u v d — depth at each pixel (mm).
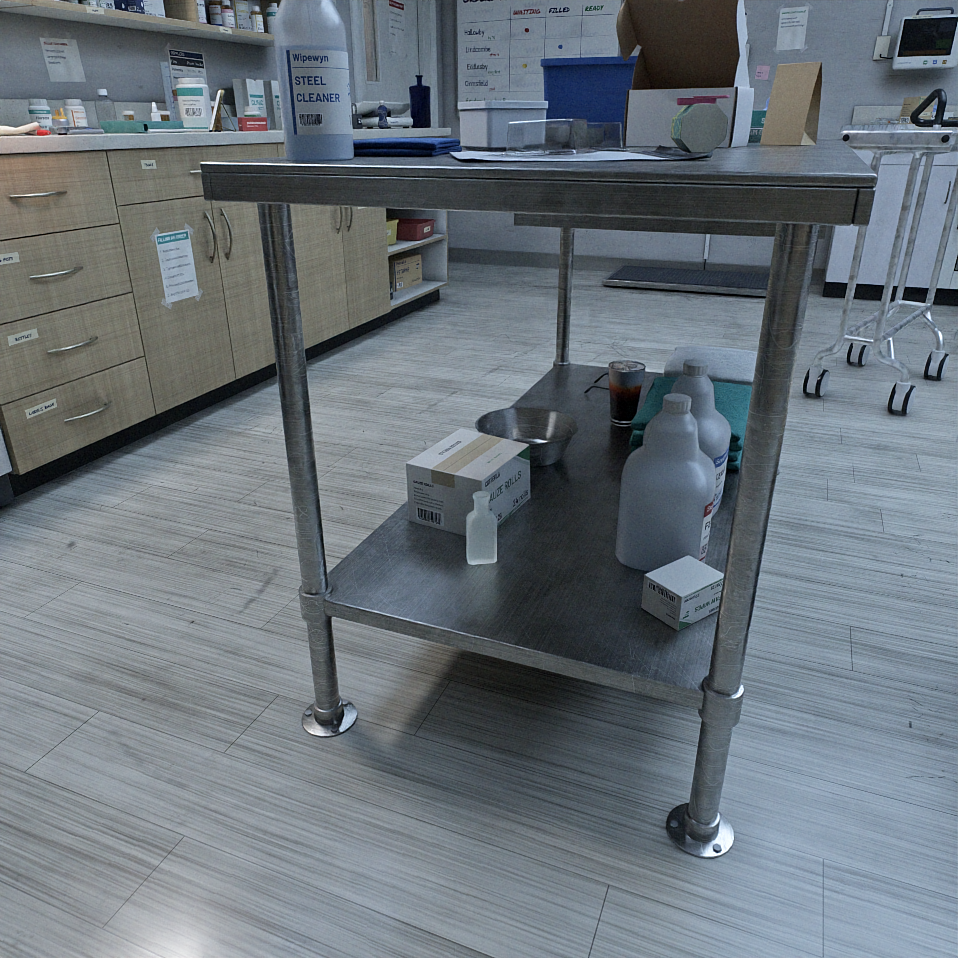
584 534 1402
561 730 1313
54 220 2033
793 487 2179
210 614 1627
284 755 1264
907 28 4061
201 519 2017
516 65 5024
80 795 1190
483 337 3708
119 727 1324
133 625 1593
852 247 4310
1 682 1432
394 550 1353
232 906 1021
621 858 1085
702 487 1208
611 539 1385
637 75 1397
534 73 5002
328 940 978
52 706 1372
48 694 1401
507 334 3759
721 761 1045
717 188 732
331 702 1307
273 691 1406
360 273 3496
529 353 3449
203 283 2580
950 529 1952
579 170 774
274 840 1114
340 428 2613
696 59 1360
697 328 3853
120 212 2224
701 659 1076
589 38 4802
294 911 1014
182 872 1067
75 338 2150
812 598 1673
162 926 996
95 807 1169
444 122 5361
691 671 1052
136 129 2371
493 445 1479
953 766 1237
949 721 1329
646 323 3952
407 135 3673
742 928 990
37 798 1185
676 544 1246
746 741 1288
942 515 2022
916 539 1907
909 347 3516
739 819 1145
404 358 3384
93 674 1452
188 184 2450
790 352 807
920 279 4246
